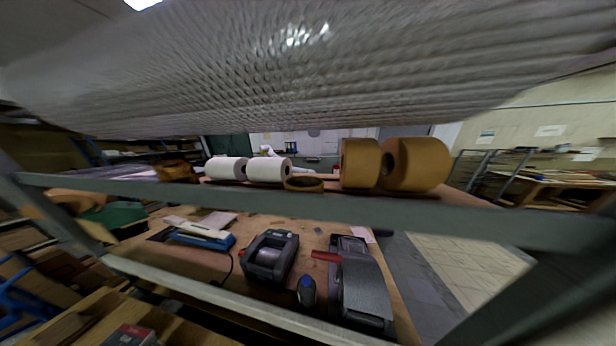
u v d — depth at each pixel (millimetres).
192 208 1163
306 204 182
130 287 1101
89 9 699
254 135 3066
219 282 542
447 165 193
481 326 203
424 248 1416
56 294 785
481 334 203
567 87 1694
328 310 433
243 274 572
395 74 149
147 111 268
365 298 356
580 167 1988
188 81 200
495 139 2082
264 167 317
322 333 342
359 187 262
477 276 1120
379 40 134
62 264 1014
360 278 388
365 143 236
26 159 1683
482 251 1358
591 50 133
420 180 210
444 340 263
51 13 714
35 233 1520
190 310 950
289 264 563
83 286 937
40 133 1757
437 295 995
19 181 433
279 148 3058
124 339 400
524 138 1997
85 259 1404
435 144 206
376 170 218
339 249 552
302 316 374
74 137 1991
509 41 115
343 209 171
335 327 350
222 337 428
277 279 480
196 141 3563
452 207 138
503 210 130
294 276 557
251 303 408
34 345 423
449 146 2264
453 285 1059
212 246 696
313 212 186
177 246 739
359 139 253
